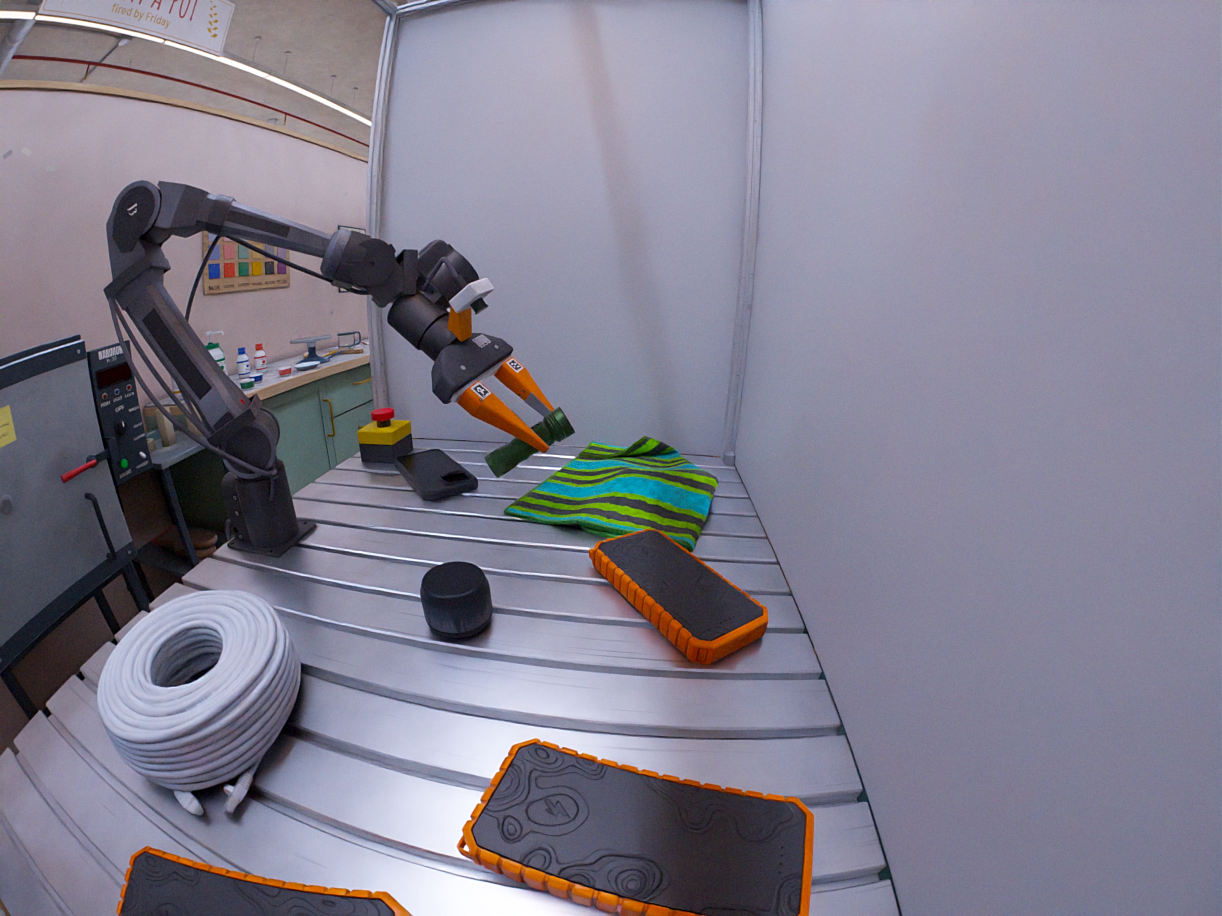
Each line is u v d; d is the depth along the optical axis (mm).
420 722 266
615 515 534
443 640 343
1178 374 62
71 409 523
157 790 153
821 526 367
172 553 1156
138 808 140
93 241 739
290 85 2367
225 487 407
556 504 574
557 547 492
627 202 631
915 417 230
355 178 2276
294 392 1515
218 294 1475
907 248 225
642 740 269
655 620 368
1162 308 65
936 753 167
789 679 330
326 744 244
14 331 502
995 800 117
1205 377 52
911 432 234
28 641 372
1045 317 123
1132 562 82
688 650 334
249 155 1375
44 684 610
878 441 275
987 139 130
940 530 200
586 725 284
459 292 429
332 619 347
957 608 178
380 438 671
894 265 244
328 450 1786
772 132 496
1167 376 67
